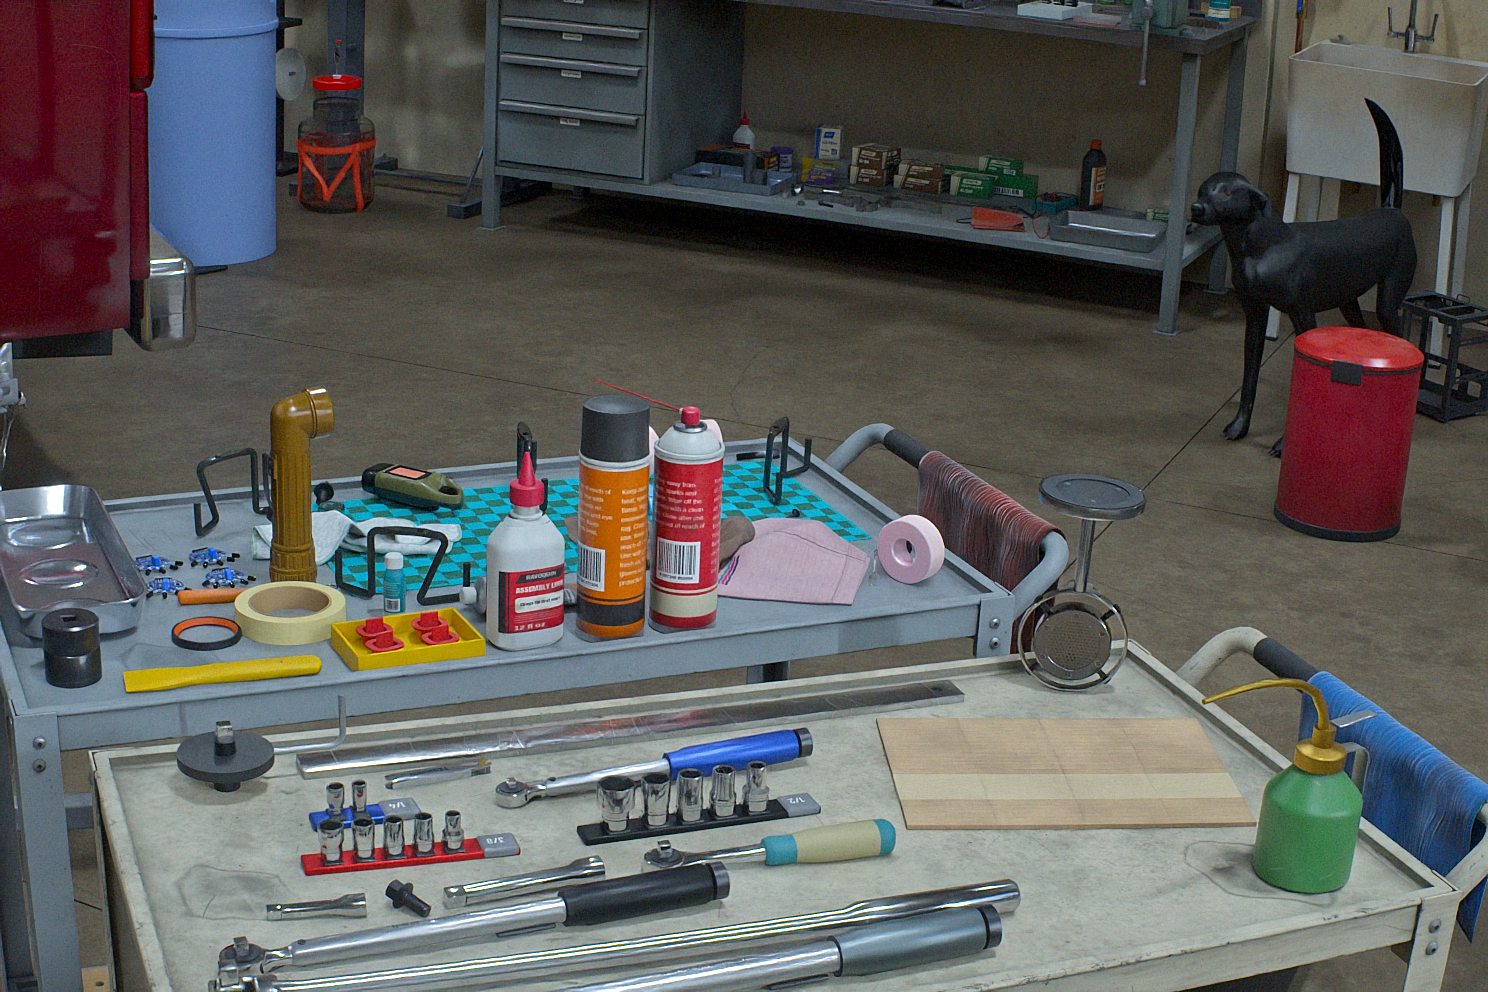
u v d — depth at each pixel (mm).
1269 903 1767
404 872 1761
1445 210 6373
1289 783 1778
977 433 5710
